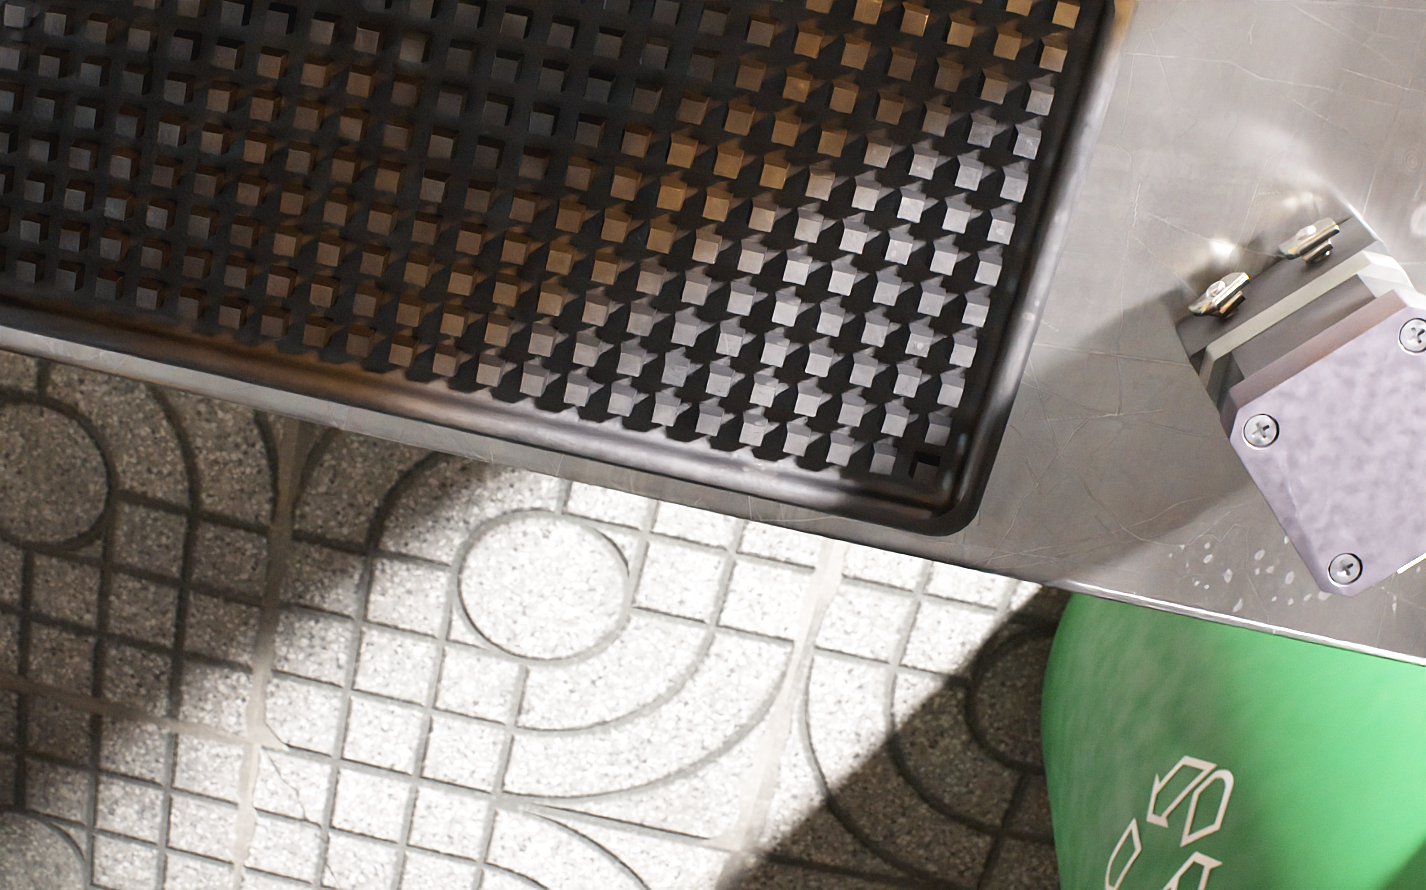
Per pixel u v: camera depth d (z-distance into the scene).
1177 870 1.036
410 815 1.544
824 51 0.341
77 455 1.416
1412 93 0.342
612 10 0.335
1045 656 1.459
